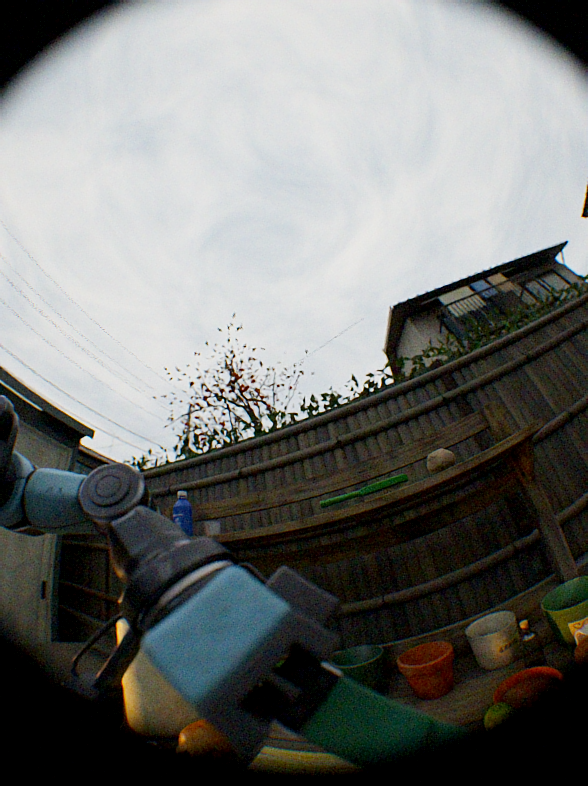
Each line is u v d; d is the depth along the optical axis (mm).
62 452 1129
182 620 51
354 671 272
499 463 678
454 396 889
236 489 1001
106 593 788
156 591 67
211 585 66
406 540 509
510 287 4862
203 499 1016
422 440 657
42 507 89
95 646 414
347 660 342
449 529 640
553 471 574
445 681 193
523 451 455
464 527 624
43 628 427
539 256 5215
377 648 343
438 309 6023
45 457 996
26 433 920
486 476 687
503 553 504
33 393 982
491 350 928
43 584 589
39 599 514
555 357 783
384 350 9027
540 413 705
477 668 209
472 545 578
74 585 841
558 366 759
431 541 638
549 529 355
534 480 442
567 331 795
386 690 245
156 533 98
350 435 960
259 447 1091
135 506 110
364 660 337
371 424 979
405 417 920
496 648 208
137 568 79
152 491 1117
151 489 1146
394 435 909
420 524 520
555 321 864
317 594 88
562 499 508
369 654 345
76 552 1012
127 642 57
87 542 1041
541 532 376
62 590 842
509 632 219
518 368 841
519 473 472
